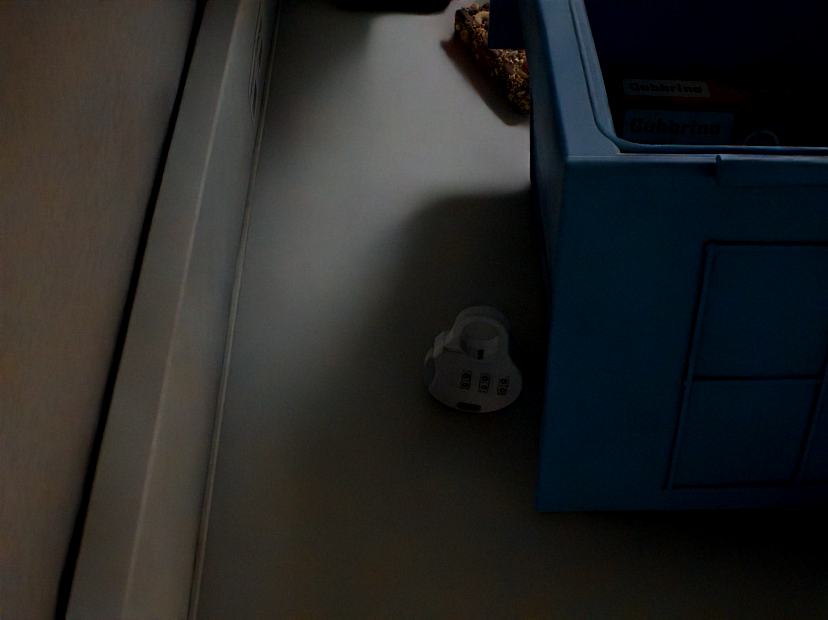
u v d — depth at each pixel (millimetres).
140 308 485
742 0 638
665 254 392
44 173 380
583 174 376
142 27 524
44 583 376
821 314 405
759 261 393
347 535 525
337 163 721
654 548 517
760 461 444
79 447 422
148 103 540
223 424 573
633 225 386
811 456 443
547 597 501
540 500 456
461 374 558
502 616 494
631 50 659
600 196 380
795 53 658
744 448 441
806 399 427
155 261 506
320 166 719
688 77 669
